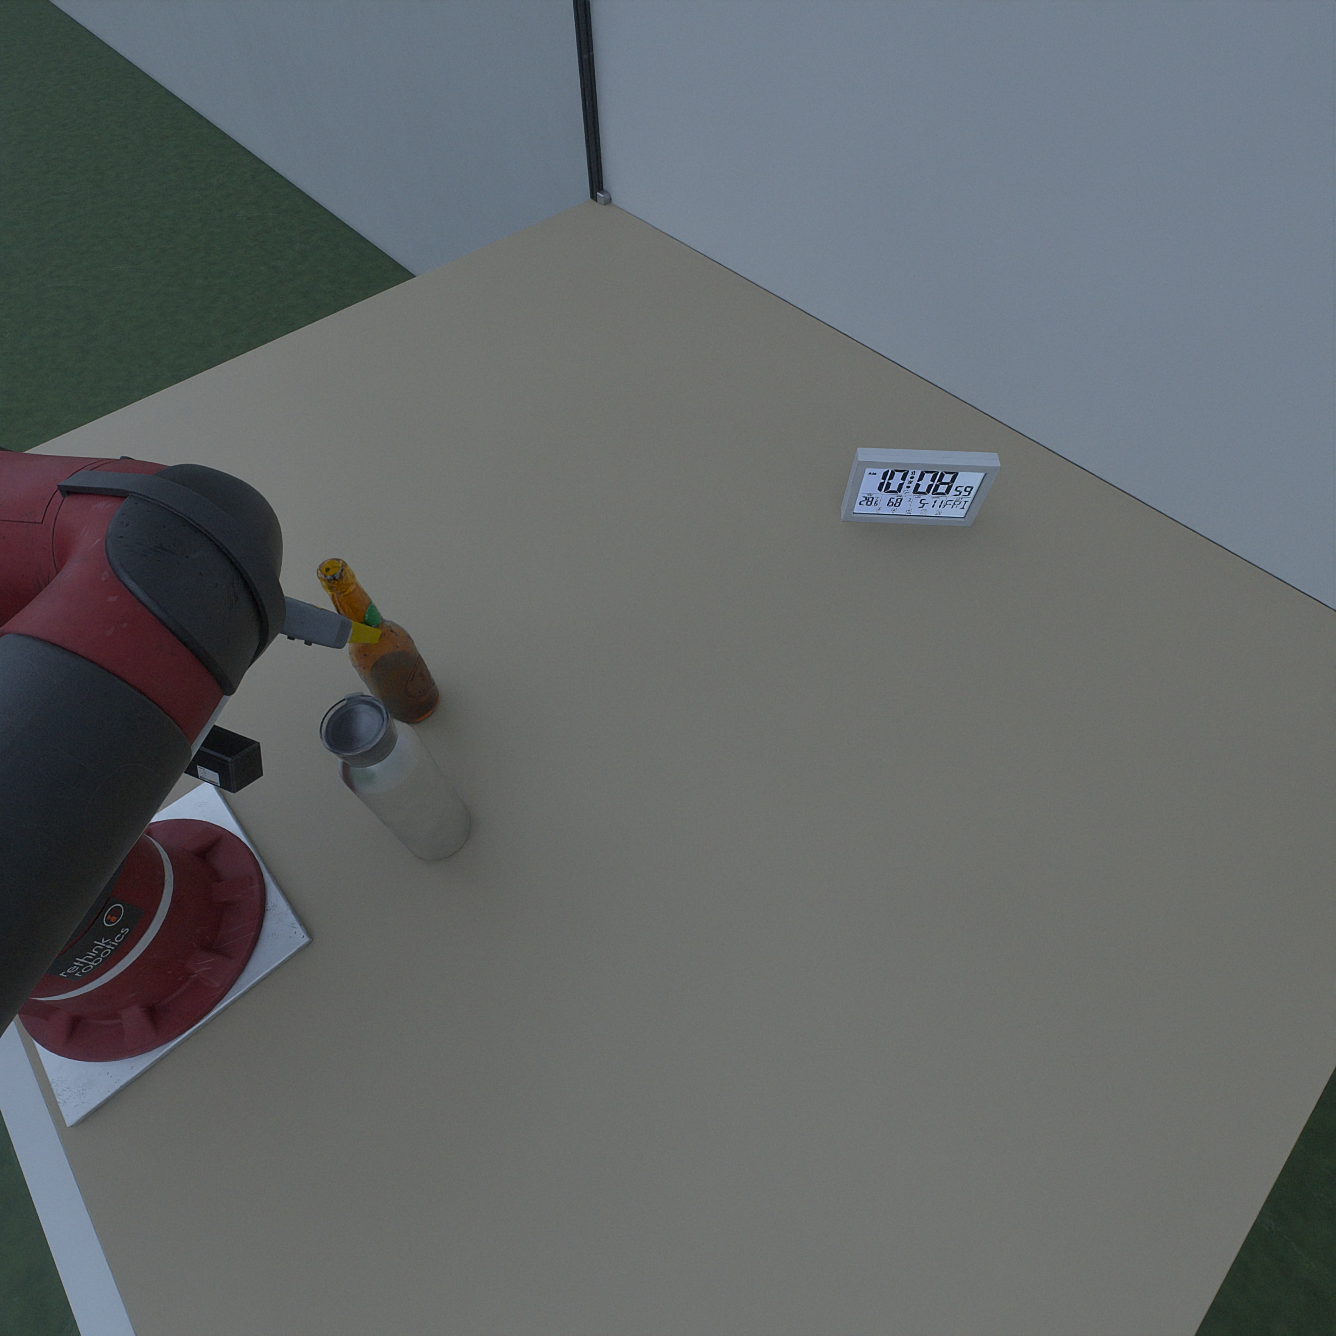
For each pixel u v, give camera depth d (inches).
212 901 25.41
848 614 33.70
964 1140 22.73
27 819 9.03
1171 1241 21.35
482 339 45.35
